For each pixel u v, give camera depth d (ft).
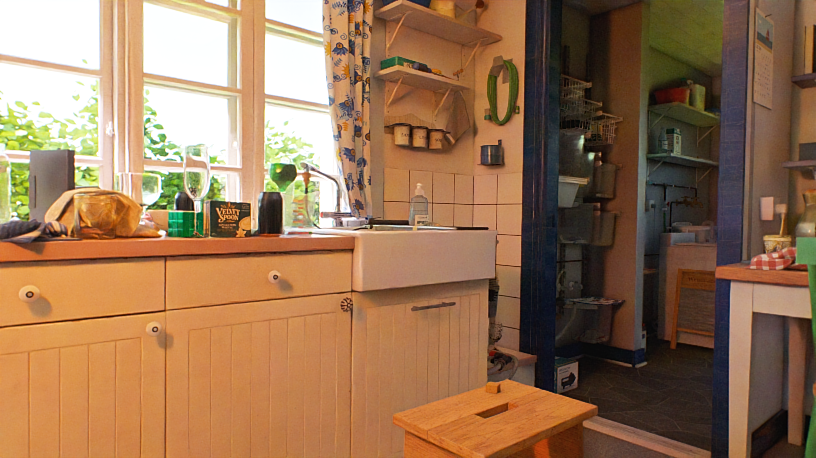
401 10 7.440
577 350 11.119
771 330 6.923
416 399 5.523
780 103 6.892
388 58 7.850
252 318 4.302
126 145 5.493
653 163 13.325
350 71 7.061
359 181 7.244
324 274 4.743
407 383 5.433
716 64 14.452
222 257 4.123
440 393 5.757
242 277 4.235
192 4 5.881
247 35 6.280
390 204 7.936
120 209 3.892
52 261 3.391
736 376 5.426
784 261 5.053
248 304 4.276
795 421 6.930
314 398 4.712
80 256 3.458
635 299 10.487
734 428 5.452
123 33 5.501
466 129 8.642
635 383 9.439
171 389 3.899
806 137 7.102
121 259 3.654
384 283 5.047
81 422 3.524
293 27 6.678
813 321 4.565
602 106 10.959
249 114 6.325
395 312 5.299
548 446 3.803
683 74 14.367
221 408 4.153
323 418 4.780
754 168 6.274
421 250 5.352
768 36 6.425
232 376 4.205
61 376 3.441
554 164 8.123
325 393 4.787
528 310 8.255
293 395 4.571
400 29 7.999
